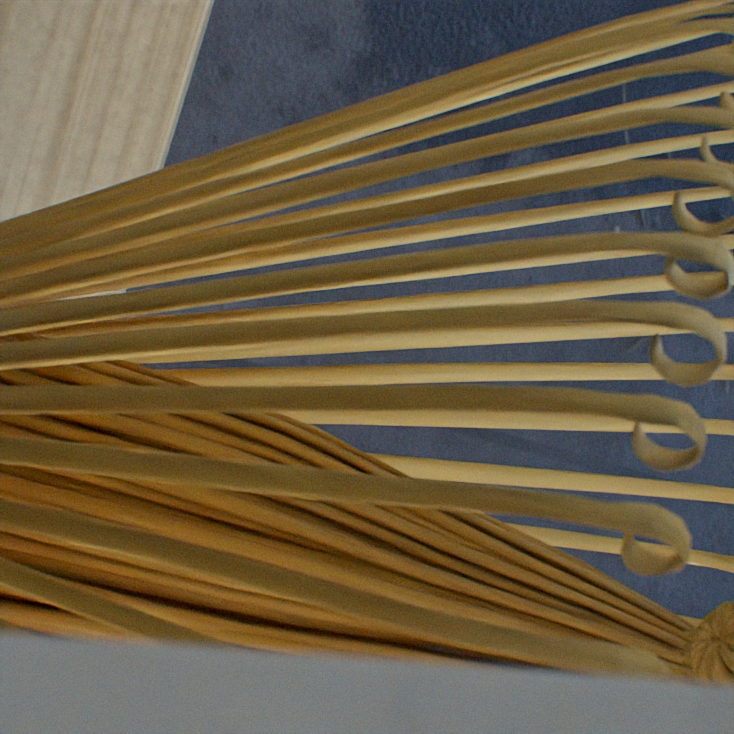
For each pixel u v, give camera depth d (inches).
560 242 4.20
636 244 4.12
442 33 57.11
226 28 55.28
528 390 4.05
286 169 4.91
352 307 6.22
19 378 5.46
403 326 4.30
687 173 4.18
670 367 4.07
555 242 4.21
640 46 5.36
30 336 5.67
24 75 17.88
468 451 62.40
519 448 62.84
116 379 5.45
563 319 4.10
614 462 64.07
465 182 5.93
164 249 4.86
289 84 56.38
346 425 60.86
